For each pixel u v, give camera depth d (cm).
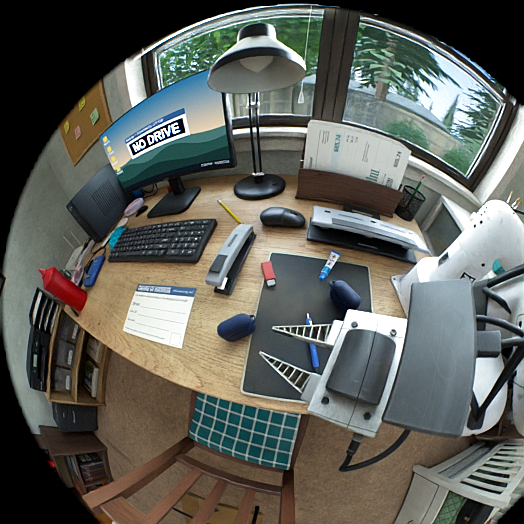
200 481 55.6
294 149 42.4
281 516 16.6
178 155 28.8
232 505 49.5
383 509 47.1
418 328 5.8
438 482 35.4
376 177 35.7
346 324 15.5
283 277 32.5
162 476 49.2
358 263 35.5
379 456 8.3
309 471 67.7
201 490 51.7
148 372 83.5
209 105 17.3
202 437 37.8
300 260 34.4
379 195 38.6
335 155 32.8
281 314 29.5
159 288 30.3
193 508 39.3
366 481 62.5
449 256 19.9
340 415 11.1
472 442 61.8
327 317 29.7
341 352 13.0
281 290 31.4
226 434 40.8
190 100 14.2
